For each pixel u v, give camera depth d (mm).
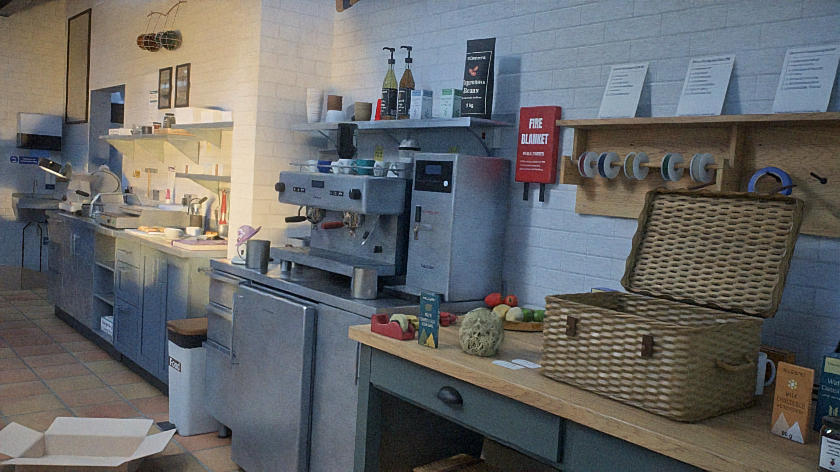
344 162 3096
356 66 3753
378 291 2898
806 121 1916
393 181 2883
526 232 2848
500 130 2948
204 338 3623
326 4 3873
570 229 2681
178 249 3894
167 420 3857
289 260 3191
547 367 1894
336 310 2711
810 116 1879
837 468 1315
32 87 8065
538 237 2800
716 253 1942
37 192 8199
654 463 1547
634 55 2474
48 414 3829
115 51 6807
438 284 2774
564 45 2706
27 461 2925
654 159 2390
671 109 2366
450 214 2723
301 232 3913
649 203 2148
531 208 2828
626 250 2495
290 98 3792
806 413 1492
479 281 2833
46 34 8101
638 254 2127
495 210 2851
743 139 2150
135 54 6376
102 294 5174
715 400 1650
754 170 2135
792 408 1517
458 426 2825
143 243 4302
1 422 3670
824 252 2004
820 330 2011
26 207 7821
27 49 7997
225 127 4258
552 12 2751
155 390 4354
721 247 1939
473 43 2887
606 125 2398
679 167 2242
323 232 3366
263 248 3347
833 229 1968
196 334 3592
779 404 1540
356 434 2402
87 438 3307
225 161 4957
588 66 2621
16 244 8117
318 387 2807
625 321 1700
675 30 2356
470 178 2749
